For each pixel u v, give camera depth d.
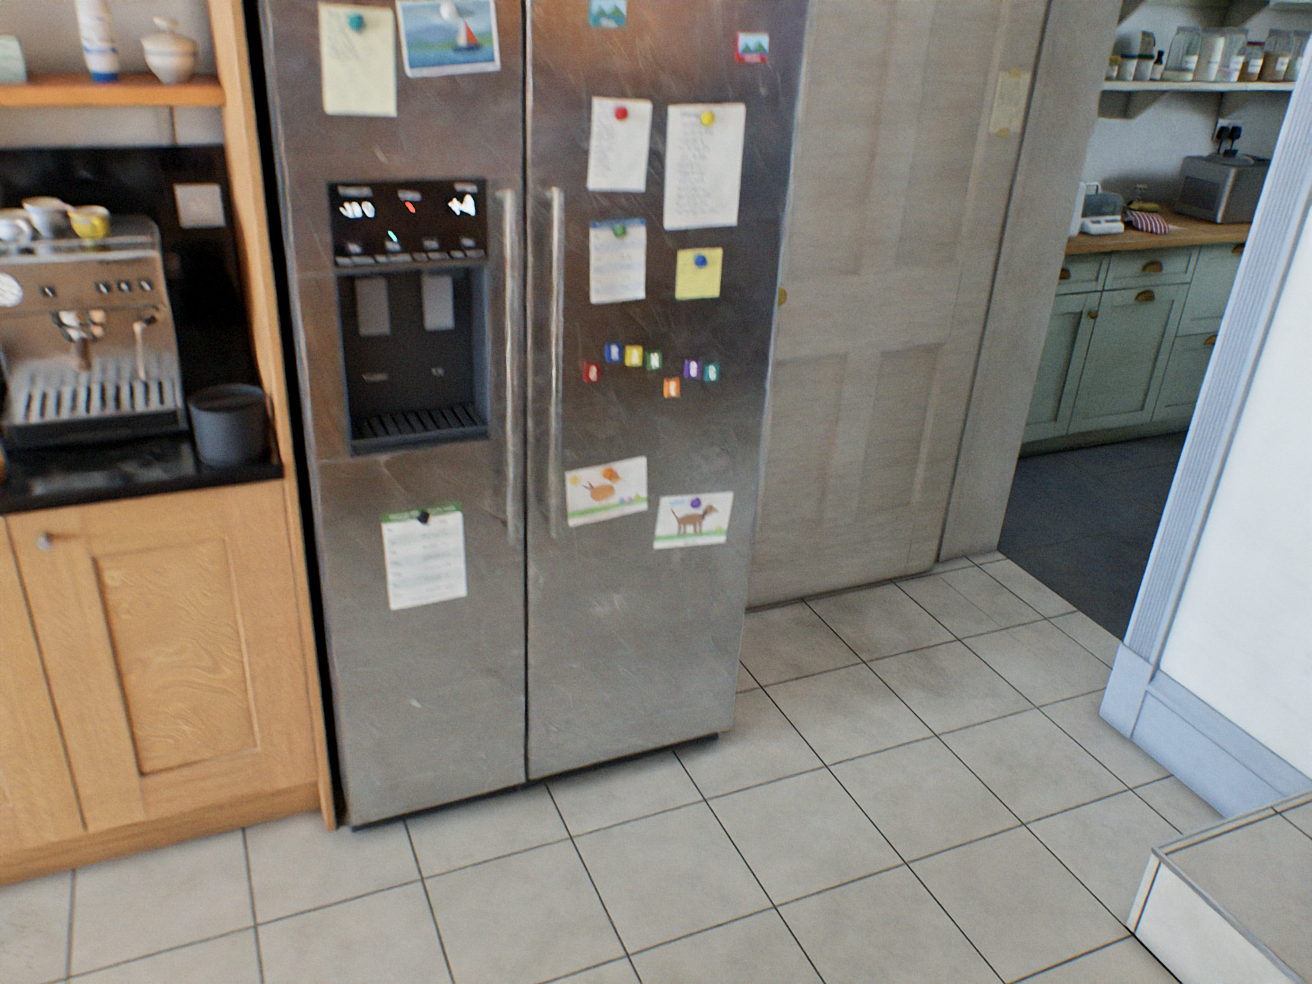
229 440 1.879
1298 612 2.310
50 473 1.845
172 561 1.953
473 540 2.056
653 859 2.326
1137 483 4.170
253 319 2.163
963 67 2.709
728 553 2.333
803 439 3.034
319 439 1.841
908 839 2.418
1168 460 4.384
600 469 2.101
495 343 1.895
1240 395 2.341
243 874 2.231
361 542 1.961
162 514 1.899
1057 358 4.095
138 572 1.936
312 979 2.017
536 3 1.670
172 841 2.289
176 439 1.991
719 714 2.546
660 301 1.991
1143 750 2.737
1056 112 2.932
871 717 2.800
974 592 3.383
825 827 2.438
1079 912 2.256
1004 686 2.950
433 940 2.110
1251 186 4.216
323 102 1.610
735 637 2.454
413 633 2.094
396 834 2.352
